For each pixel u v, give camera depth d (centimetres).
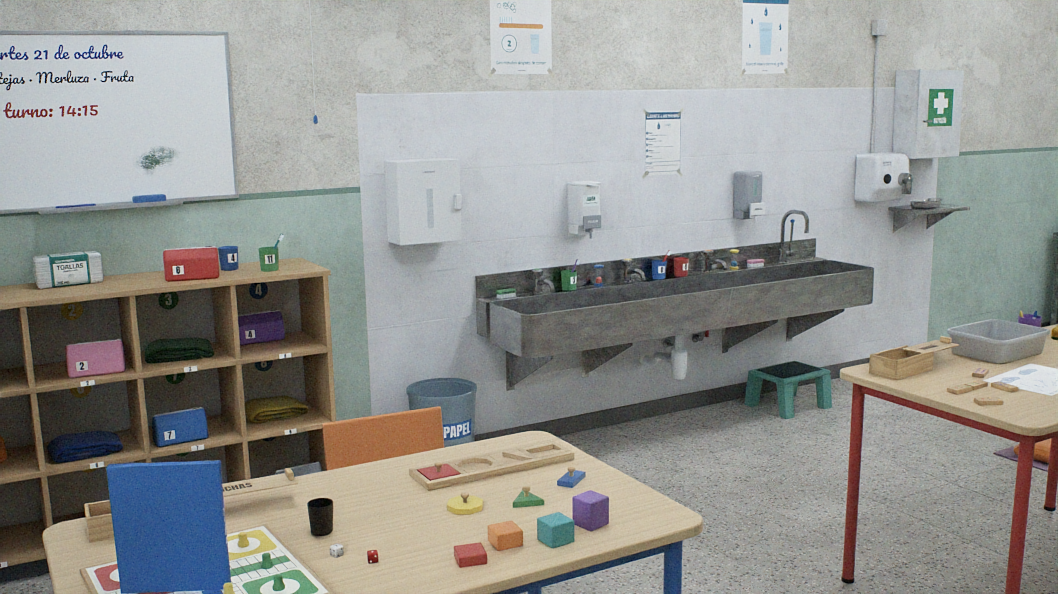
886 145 552.1
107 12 350.6
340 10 391.4
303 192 396.4
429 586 180.4
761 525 372.9
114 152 358.1
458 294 437.7
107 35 350.4
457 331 440.5
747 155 504.4
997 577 328.5
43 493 332.8
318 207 400.5
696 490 407.0
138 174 363.4
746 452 448.9
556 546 195.1
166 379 378.0
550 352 413.2
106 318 363.7
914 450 447.1
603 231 469.4
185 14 363.6
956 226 592.5
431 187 407.8
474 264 439.1
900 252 572.0
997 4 578.6
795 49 508.4
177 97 365.5
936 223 583.2
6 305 317.1
